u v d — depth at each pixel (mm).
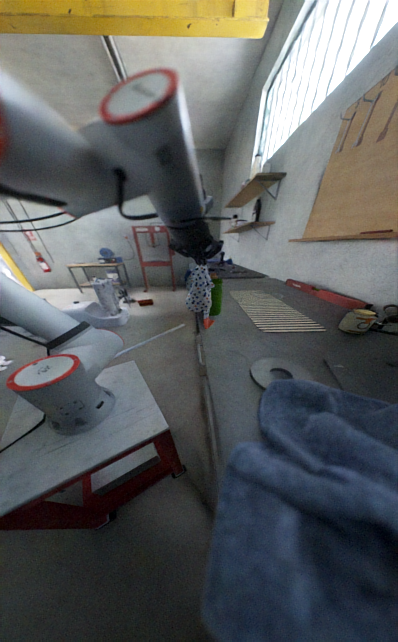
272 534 151
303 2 966
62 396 328
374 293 684
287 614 115
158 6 957
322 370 371
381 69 618
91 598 499
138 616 473
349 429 201
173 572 536
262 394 300
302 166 1049
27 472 324
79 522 467
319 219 917
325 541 141
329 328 555
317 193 921
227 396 311
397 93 562
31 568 547
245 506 176
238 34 1038
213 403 298
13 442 371
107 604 490
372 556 135
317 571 140
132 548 580
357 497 148
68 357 373
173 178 200
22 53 1409
